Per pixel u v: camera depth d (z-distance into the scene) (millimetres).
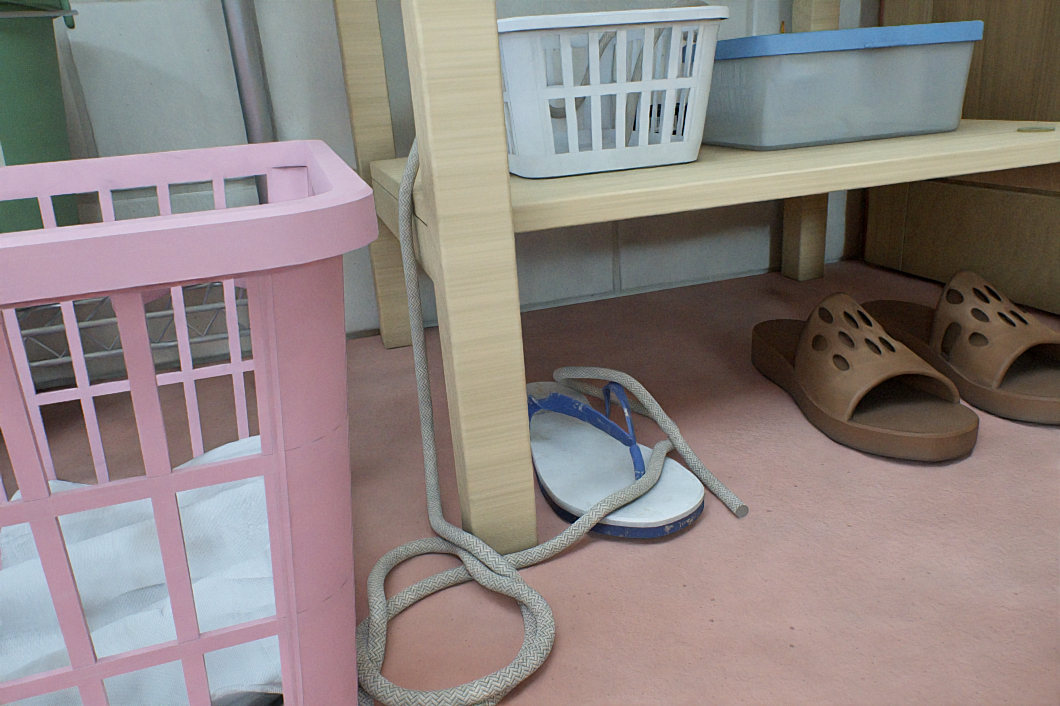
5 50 571
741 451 594
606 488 526
